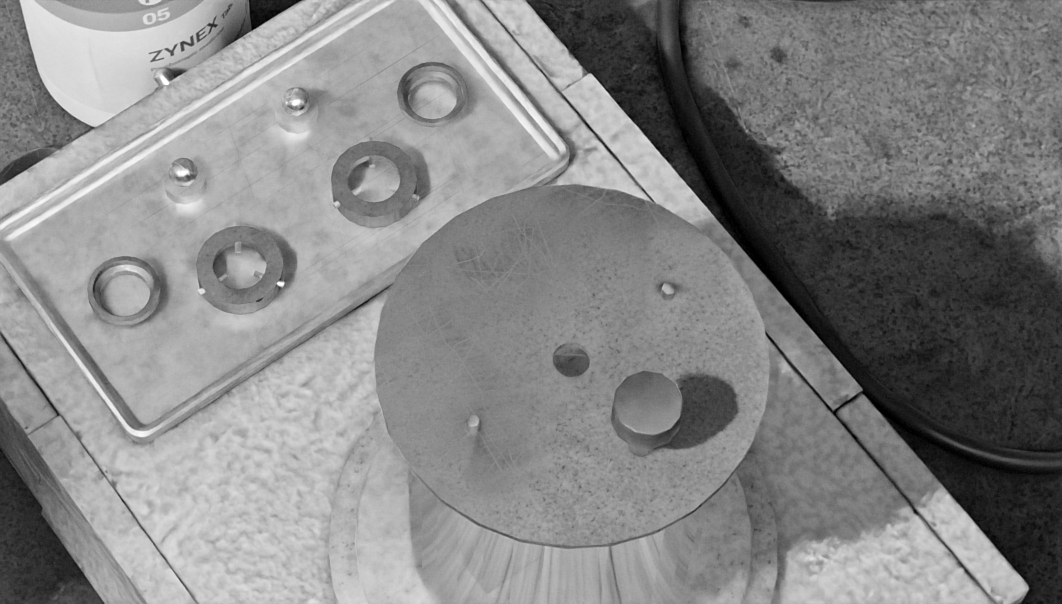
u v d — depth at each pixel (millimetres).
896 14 1084
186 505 903
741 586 876
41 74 1066
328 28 972
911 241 1043
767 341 925
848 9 1086
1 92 1075
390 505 889
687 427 763
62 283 935
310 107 956
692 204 947
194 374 920
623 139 958
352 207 935
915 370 1020
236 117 961
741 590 876
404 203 936
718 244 940
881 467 907
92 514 902
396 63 969
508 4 981
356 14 976
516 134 957
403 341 775
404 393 769
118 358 923
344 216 942
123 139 960
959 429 1010
